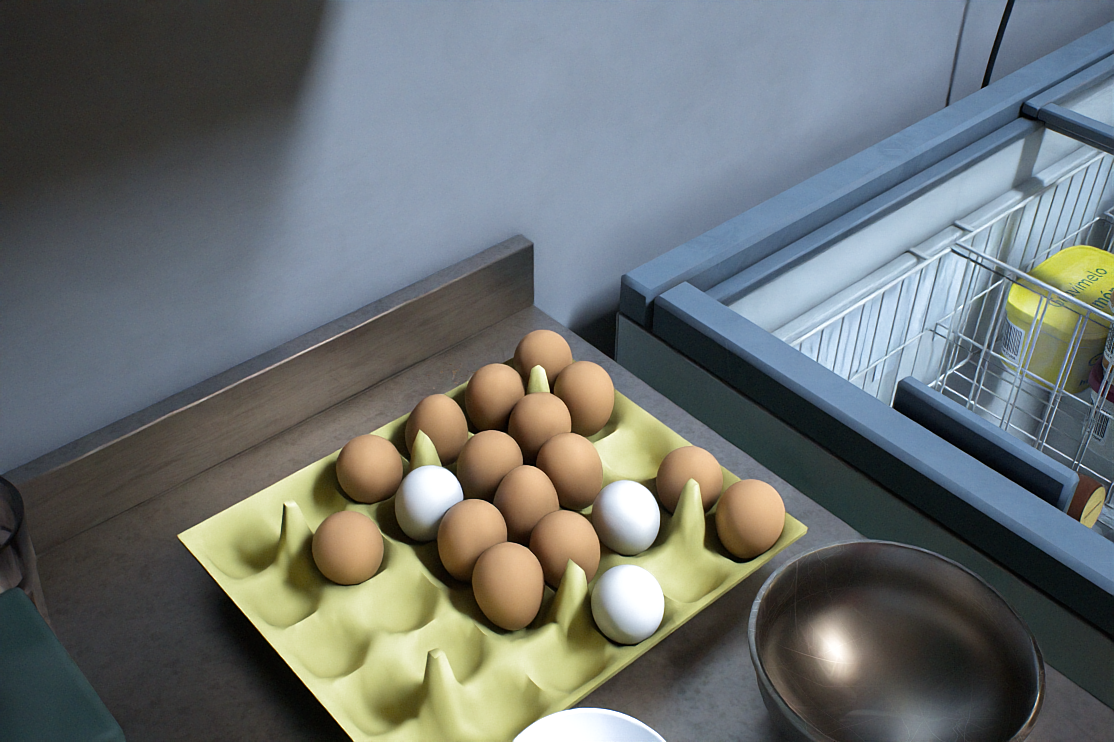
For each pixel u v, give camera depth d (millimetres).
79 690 587
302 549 759
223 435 851
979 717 684
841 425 893
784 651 713
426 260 925
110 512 819
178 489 843
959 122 1225
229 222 789
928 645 723
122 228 740
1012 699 673
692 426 895
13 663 599
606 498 760
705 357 981
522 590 714
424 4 807
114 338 775
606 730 641
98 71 683
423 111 851
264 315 847
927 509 863
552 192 982
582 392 842
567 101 942
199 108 735
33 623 617
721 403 991
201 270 793
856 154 1176
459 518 743
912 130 1212
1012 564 824
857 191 1142
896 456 864
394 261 903
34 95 666
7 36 642
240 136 763
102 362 778
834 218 1139
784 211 1099
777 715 651
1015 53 1388
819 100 1172
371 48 796
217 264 799
